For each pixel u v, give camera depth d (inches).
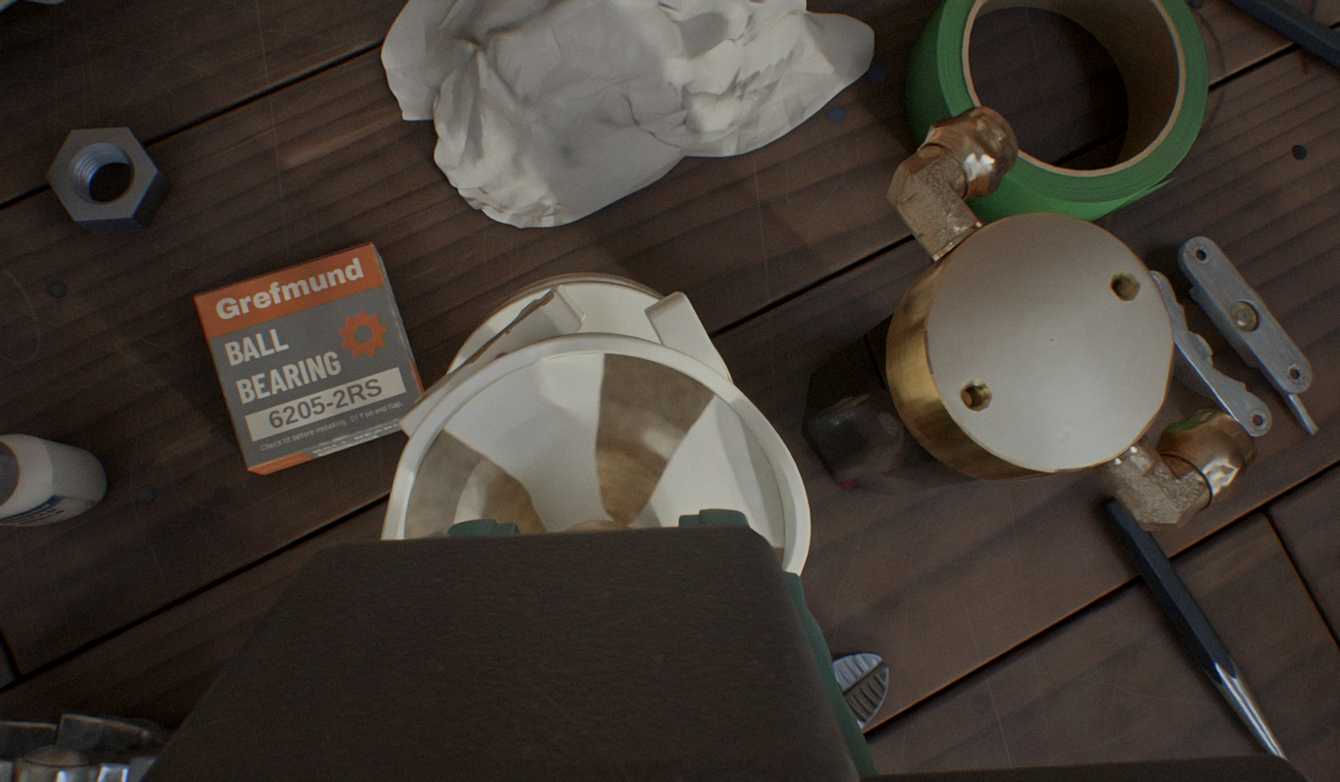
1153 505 10.65
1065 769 3.50
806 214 16.67
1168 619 16.39
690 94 16.23
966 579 16.16
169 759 2.02
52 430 15.11
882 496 16.20
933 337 10.54
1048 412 10.56
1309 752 16.34
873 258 16.72
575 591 2.68
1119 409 10.64
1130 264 10.86
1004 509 16.36
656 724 2.06
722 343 16.26
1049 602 16.24
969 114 11.22
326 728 2.09
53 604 14.82
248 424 14.54
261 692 2.24
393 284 15.87
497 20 15.46
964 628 16.06
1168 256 17.19
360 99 16.19
